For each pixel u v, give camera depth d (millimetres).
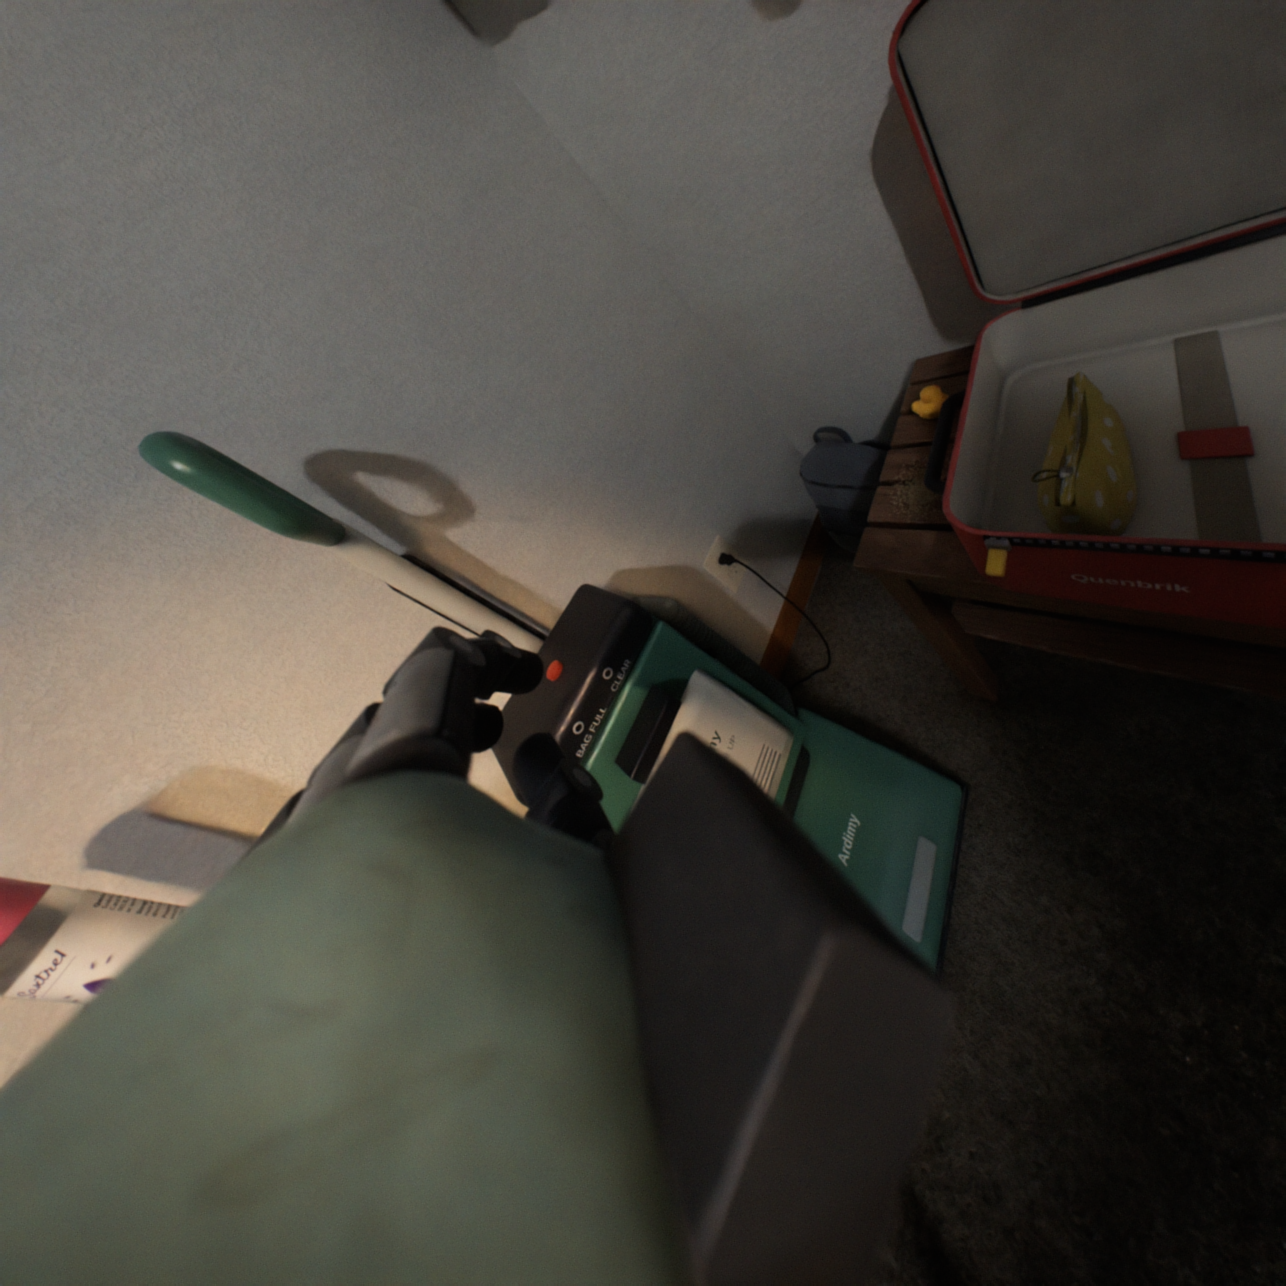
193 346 427
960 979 519
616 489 736
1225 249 351
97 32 398
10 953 256
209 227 441
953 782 617
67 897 286
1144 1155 380
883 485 583
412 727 63
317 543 391
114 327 394
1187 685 554
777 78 507
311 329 490
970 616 641
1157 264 384
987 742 651
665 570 789
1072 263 428
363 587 502
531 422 650
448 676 83
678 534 816
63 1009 342
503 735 458
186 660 408
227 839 414
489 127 642
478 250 618
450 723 67
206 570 421
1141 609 314
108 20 403
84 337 382
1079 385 374
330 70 518
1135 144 346
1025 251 440
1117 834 513
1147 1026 421
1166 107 324
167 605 403
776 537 1003
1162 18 295
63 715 358
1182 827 485
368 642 501
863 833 618
